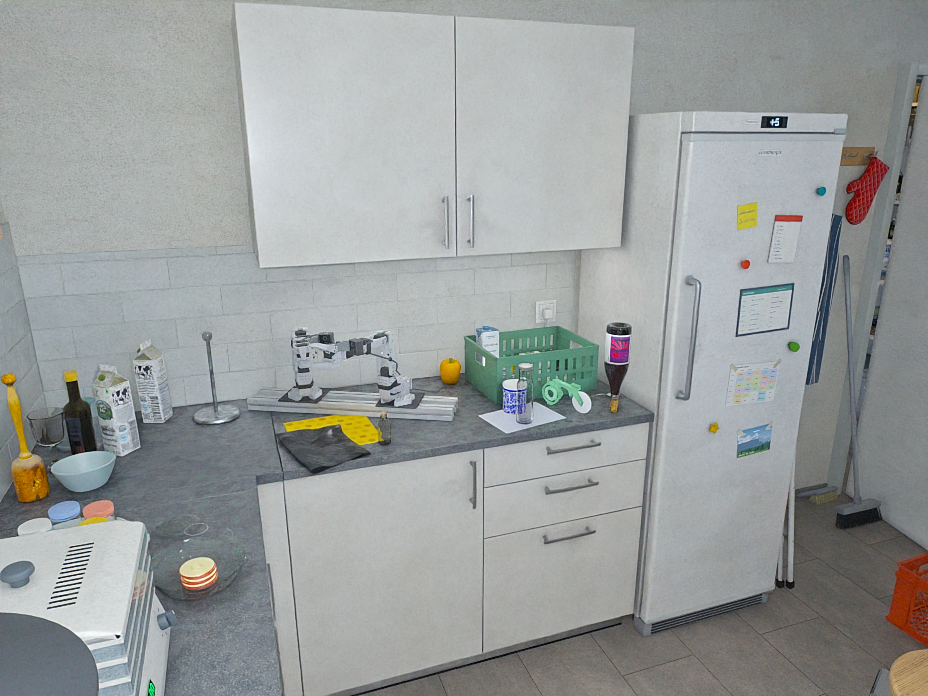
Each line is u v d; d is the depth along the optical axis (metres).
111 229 2.072
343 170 1.915
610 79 2.115
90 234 2.056
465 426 2.117
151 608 1.144
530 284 2.609
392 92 1.901
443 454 1.985
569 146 2.131
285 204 1.888
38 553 1.046
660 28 2.504
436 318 2.517
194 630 1.227
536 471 2.141
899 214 3.065
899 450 3.137
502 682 2.287
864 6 2.786
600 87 2.111
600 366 2.557
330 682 2.098
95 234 2.061
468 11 2.252
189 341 2.236
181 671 1.131
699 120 1.928
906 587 2.488
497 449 2.067
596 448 2.197
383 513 1.993
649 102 2.574
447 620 2.186
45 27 1.877
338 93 1.854
